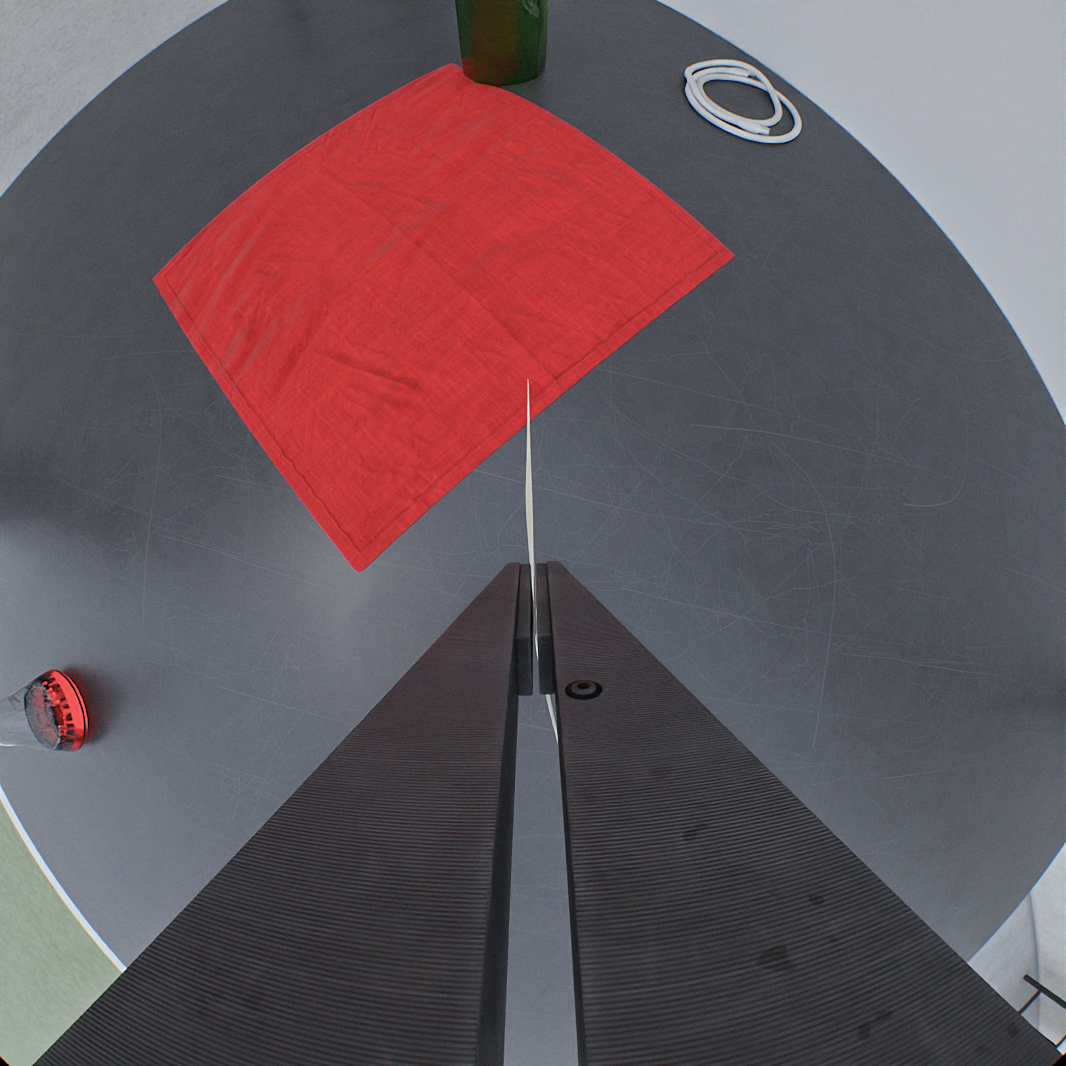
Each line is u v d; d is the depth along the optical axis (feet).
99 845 1.076
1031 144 0.666
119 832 1.086
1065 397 1.145
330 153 1.289
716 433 1.196
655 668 0.175
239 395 1.209
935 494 1.181
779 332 1.223
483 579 1.166
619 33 1.358
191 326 1.233
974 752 1.102
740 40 1.317
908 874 1.065
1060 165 0.614
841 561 1.165
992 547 1.165
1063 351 1.054
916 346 1.225
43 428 1.215
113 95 1.414
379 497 1.181
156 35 1.485
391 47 1.355
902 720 1.121
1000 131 0.743
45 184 1.356
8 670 1.133
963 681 1.127
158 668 1.143
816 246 1.253
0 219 1.354
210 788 1.111
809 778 1.112
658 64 1.336
